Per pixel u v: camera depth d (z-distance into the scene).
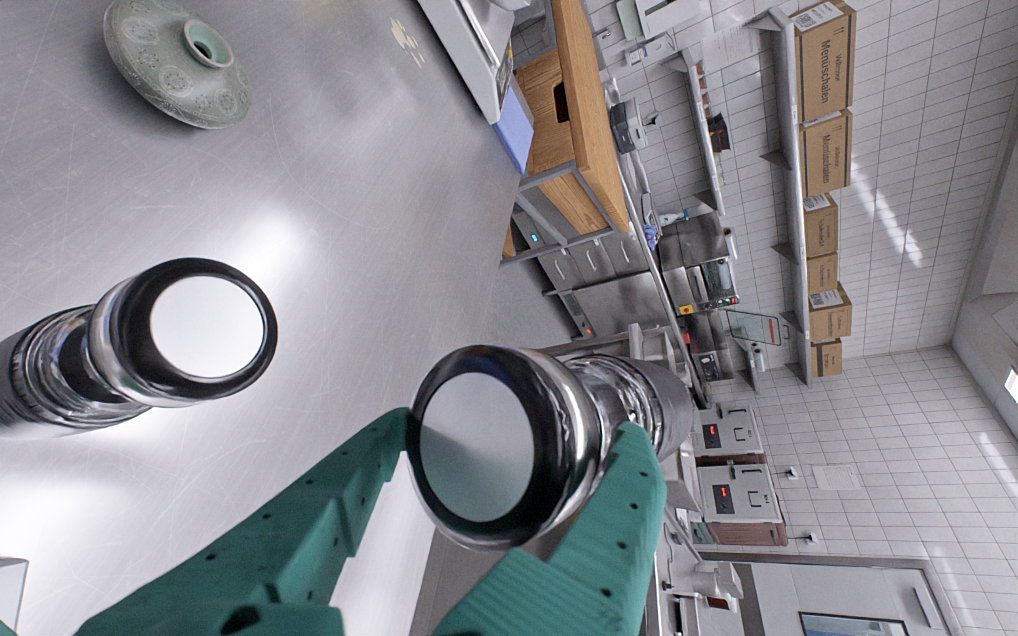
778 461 3.970
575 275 3.087
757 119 2.751
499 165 0.831
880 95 2.548
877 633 5.071
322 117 0.437
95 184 0.257
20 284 0.220
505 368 0.097
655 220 2.972
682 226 3.196
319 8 0.471
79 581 0.215
